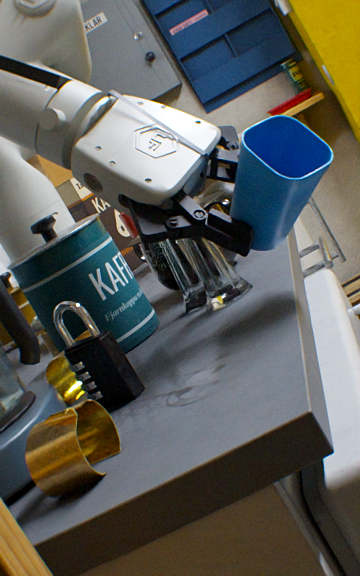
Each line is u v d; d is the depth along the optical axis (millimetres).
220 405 607
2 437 666
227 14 3258
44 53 822
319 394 583
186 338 835
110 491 566
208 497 531
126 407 728
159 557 548
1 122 813
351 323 851
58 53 844
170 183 758
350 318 879
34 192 1134
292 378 580
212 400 626
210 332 808
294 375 583
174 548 546
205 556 545
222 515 538
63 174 3160
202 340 797
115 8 3237
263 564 544
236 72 3306
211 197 1022
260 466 524
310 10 2835
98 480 598
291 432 518
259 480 526
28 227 1132
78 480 591
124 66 3284
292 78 3271
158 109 810
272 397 567
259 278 903
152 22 3322
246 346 705
